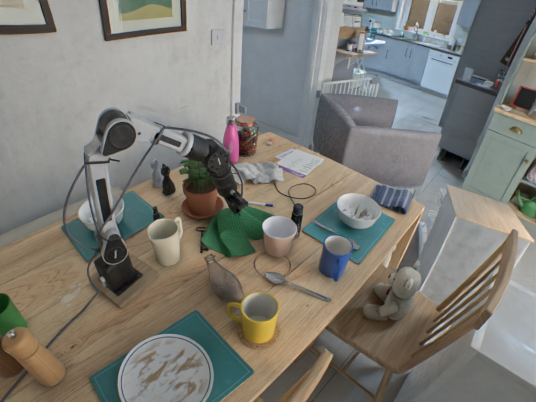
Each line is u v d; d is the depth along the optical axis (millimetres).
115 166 1496
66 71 1097
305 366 1379
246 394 586
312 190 1188
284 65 2763
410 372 1327
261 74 2999
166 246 785
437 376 804
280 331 712
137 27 1218
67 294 724
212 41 1553
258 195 1136
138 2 1162
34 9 918
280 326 723
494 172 2364
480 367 700
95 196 592
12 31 896
